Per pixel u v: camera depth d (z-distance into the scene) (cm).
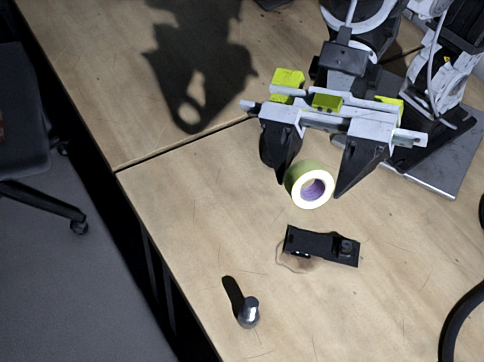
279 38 110.5
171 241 80.8
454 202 88.9
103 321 147.8
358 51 46.5
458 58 78.0
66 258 158.1
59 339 144.0
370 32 55.6
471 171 93.1
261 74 103.8
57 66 101.1
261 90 101.2
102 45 105.5
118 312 149.6
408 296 78.3
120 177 87.1
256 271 78.9
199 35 109.3
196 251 80.1
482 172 93.2
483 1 73.6
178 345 145.3
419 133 51.4
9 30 215.3
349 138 52.6
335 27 53.4
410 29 115.4
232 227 83.0
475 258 82.9
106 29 108.4
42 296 150.8
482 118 99.4
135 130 93.2
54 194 171.0
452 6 76.6
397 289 78.8
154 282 139.0
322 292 77.7
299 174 52.1
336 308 76.4
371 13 51.8
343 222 85.0
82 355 142.0
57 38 105.7
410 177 90.1
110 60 103.1
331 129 55.0
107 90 98.4
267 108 56.3
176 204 84.8
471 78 107.5
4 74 137.4
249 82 102.3
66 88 98.0
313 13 116.3
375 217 86.0
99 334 145.6
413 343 74.1
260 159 91.4
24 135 126.2
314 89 54.2
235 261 79.6
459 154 93.8
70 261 157.7
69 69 100.9
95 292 152.6
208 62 104.7
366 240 83.4
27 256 157.6
